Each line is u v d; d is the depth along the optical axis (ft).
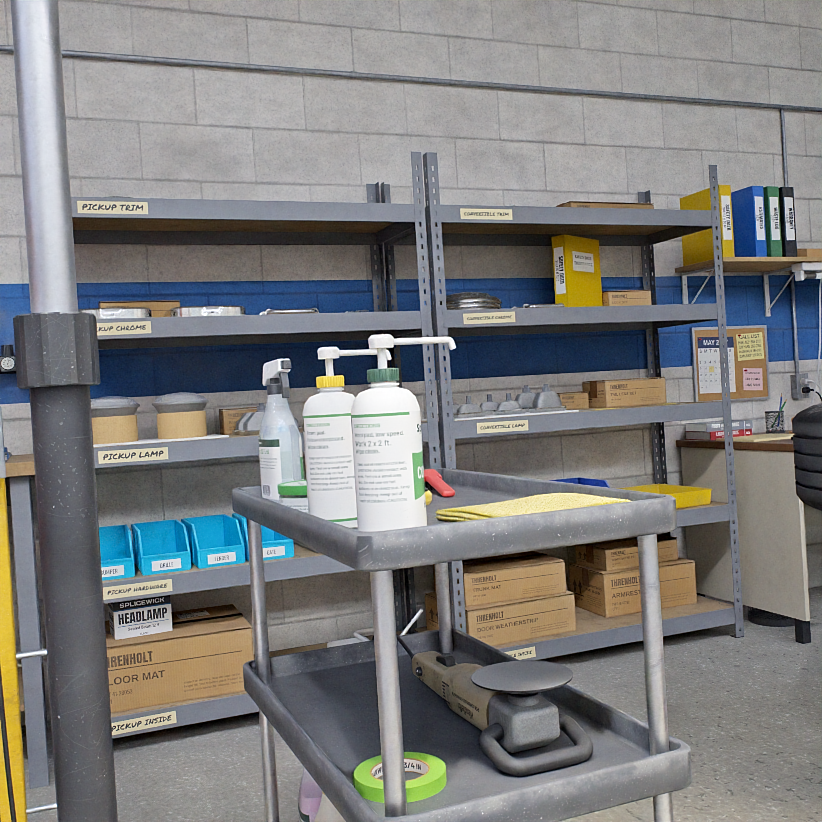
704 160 13.705
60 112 1.710
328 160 11.553
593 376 12.941
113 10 10.625
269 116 11.283
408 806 3.828
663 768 3.868
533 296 12.605
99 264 10.529
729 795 7.404
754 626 12.343
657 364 13.187
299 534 4.188
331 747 4.533
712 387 13.639
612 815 7.185
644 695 9.892
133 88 10.695
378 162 11.799
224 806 7.779
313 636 11.396
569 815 3.698
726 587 12.626
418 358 11.965
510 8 12.536
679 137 13.543
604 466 12.987
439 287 10.368
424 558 3.482
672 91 13.508
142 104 10.730
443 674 5.008
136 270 10.679
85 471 1.703
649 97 13.268
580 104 12.925
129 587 9.098
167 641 9.349
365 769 4.089
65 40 10.428
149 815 7.694
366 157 11.740
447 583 6.072
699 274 13.642
